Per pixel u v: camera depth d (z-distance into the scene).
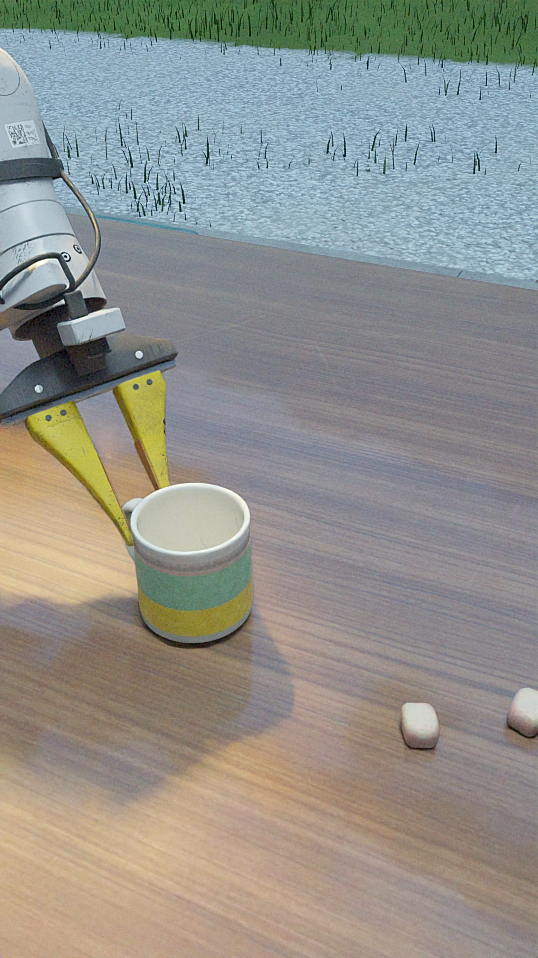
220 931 0.481
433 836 0.527
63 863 0.514
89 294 0.661
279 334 1.075
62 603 0.693
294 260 1.269
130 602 0.693
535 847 0.520
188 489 0.669
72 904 0.494
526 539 0.752
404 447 0.869
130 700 0.613
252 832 0.530
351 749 0.578
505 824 0.533
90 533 0.764
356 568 0.724
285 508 0.790
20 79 0.660
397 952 0.471
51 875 0.508
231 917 0.488
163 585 0.623
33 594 0.701
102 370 0.672
